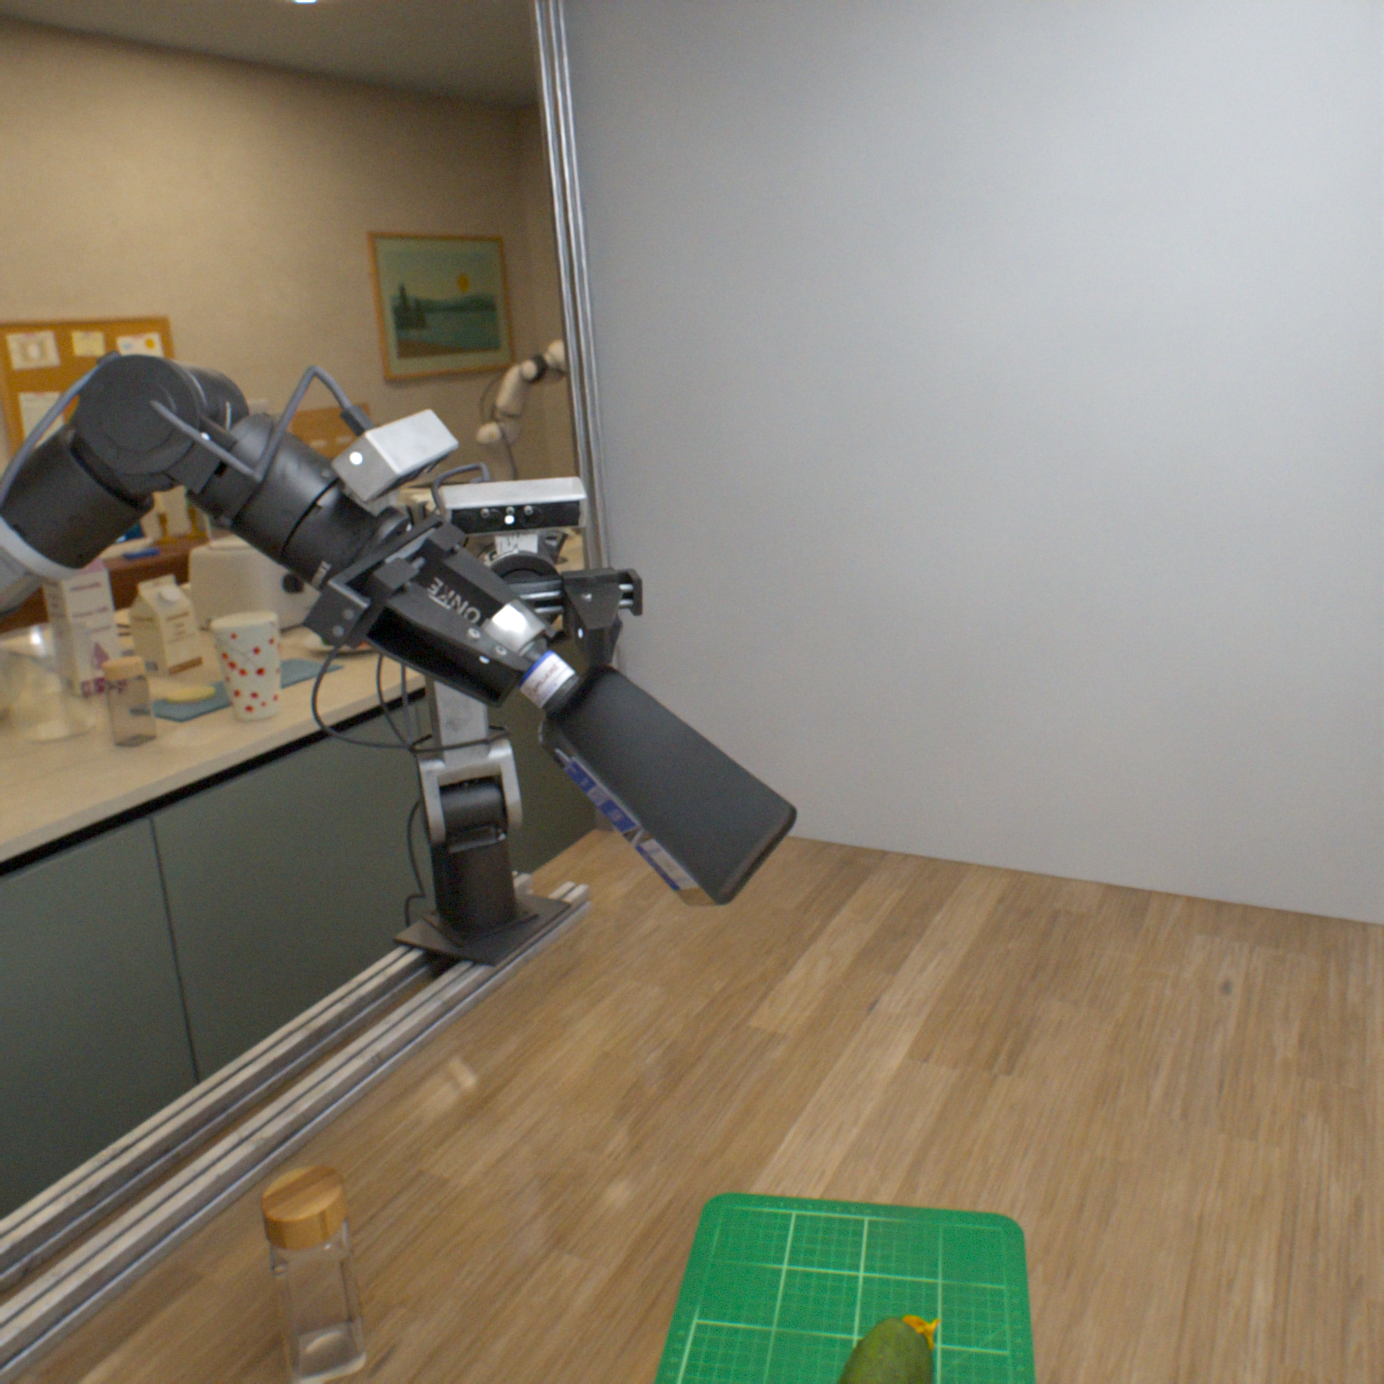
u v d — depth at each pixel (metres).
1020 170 1.166
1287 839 1.174
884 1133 0.912
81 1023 1.369
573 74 1.380
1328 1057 0.961
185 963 1.484
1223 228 1.092
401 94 5.154
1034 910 1.229
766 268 1.315
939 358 1.243
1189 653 1.183
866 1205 0.836
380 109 5.054
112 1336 0.777
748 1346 0.728
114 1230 0.829
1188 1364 0.696
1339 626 1.113
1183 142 1.093
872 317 1.268
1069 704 1.252
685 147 1.332
